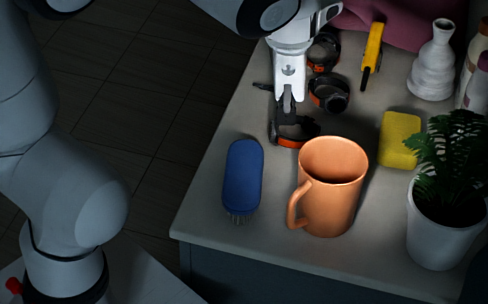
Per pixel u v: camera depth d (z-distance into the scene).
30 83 0.804
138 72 2.841
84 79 2.804
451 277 1.169
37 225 0.943
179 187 2.436
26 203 0.927
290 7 1.061
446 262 1.154
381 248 1.207
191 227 1.227
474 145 1.023
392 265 1.183
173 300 1.241
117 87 2.777
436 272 1.175
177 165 2.505
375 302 1.214
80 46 2.945
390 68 1.534
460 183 1.089
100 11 3.116
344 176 1.234
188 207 1.257
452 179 1.118
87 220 0.893
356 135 1.391
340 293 1.224
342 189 1.130
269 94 1.465
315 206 1.167
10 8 0.759
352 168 1.211
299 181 1.173
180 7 3.149
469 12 1.688
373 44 1.479
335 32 1.615
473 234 1.097
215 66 2.879
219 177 1.307
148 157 2.528
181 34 3.016
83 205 0.888
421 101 1.464
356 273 1.171
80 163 0.913
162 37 3.000
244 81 1.491
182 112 2.689
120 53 2.919
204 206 1.260
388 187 1.301
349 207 1.173
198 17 3.102
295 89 1.217
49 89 0.844
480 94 1.267
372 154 1.357
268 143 1.370
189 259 1.282
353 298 1.223
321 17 1.160
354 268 1.178
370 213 1.258
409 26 1.551
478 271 0.686
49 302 1.072
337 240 1.216
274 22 1.057
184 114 2.682
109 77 2.816
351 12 1.587
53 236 0.936
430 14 1.624
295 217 1.248
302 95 1.228
